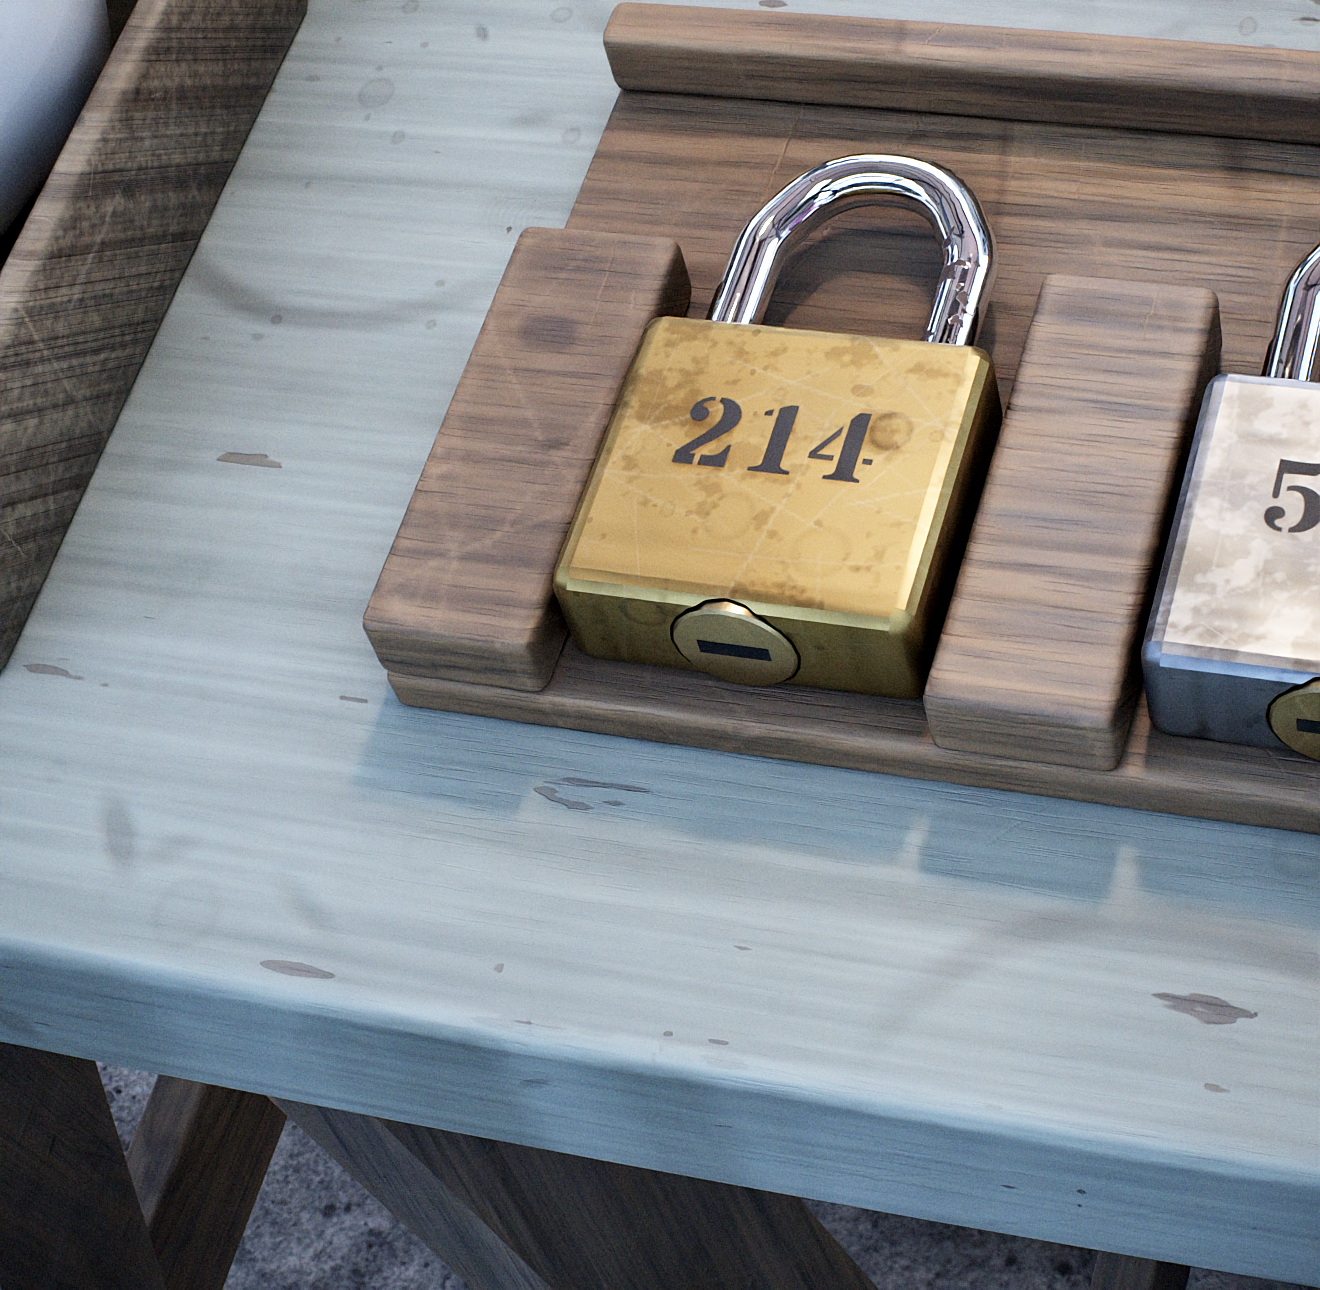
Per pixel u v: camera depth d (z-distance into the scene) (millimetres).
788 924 392
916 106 454
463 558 410
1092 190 441
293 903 408
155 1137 981
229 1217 1016
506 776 413
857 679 395
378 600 408
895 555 389
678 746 411
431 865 407
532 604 403
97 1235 834
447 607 406
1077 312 413
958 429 399
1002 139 450
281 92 498
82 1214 813
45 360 440
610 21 463
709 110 465
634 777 409
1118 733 381
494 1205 619
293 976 402
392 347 461
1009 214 442
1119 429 401
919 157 436
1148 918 382
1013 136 450
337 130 490
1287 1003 372
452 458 420
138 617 441
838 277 441
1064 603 387
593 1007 391
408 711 422
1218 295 426
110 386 459
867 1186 396
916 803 399
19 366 434
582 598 398
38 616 445
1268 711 377
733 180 456
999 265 437
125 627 440
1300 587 374
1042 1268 1172
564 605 401
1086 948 382
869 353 408
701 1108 390
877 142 455
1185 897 383
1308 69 430
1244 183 437
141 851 418
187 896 412
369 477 447
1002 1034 377
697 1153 403
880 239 444
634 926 396
